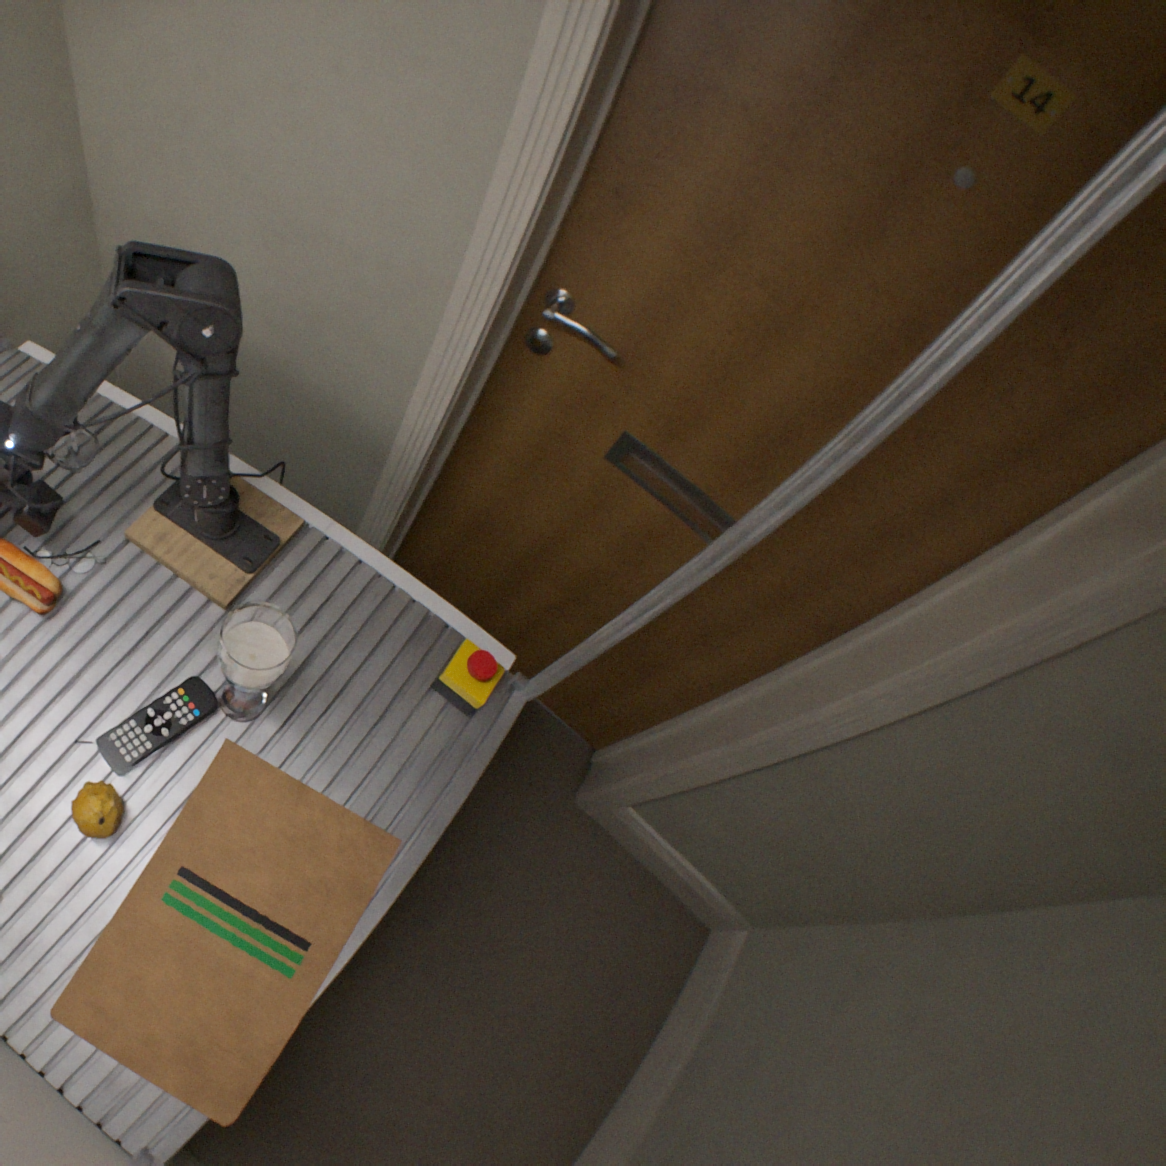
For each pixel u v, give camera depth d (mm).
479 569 1343
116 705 790
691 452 722
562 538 1077
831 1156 498
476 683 714
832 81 205
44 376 585
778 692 796
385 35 457
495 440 1032
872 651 573
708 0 237
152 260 488
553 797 1433
